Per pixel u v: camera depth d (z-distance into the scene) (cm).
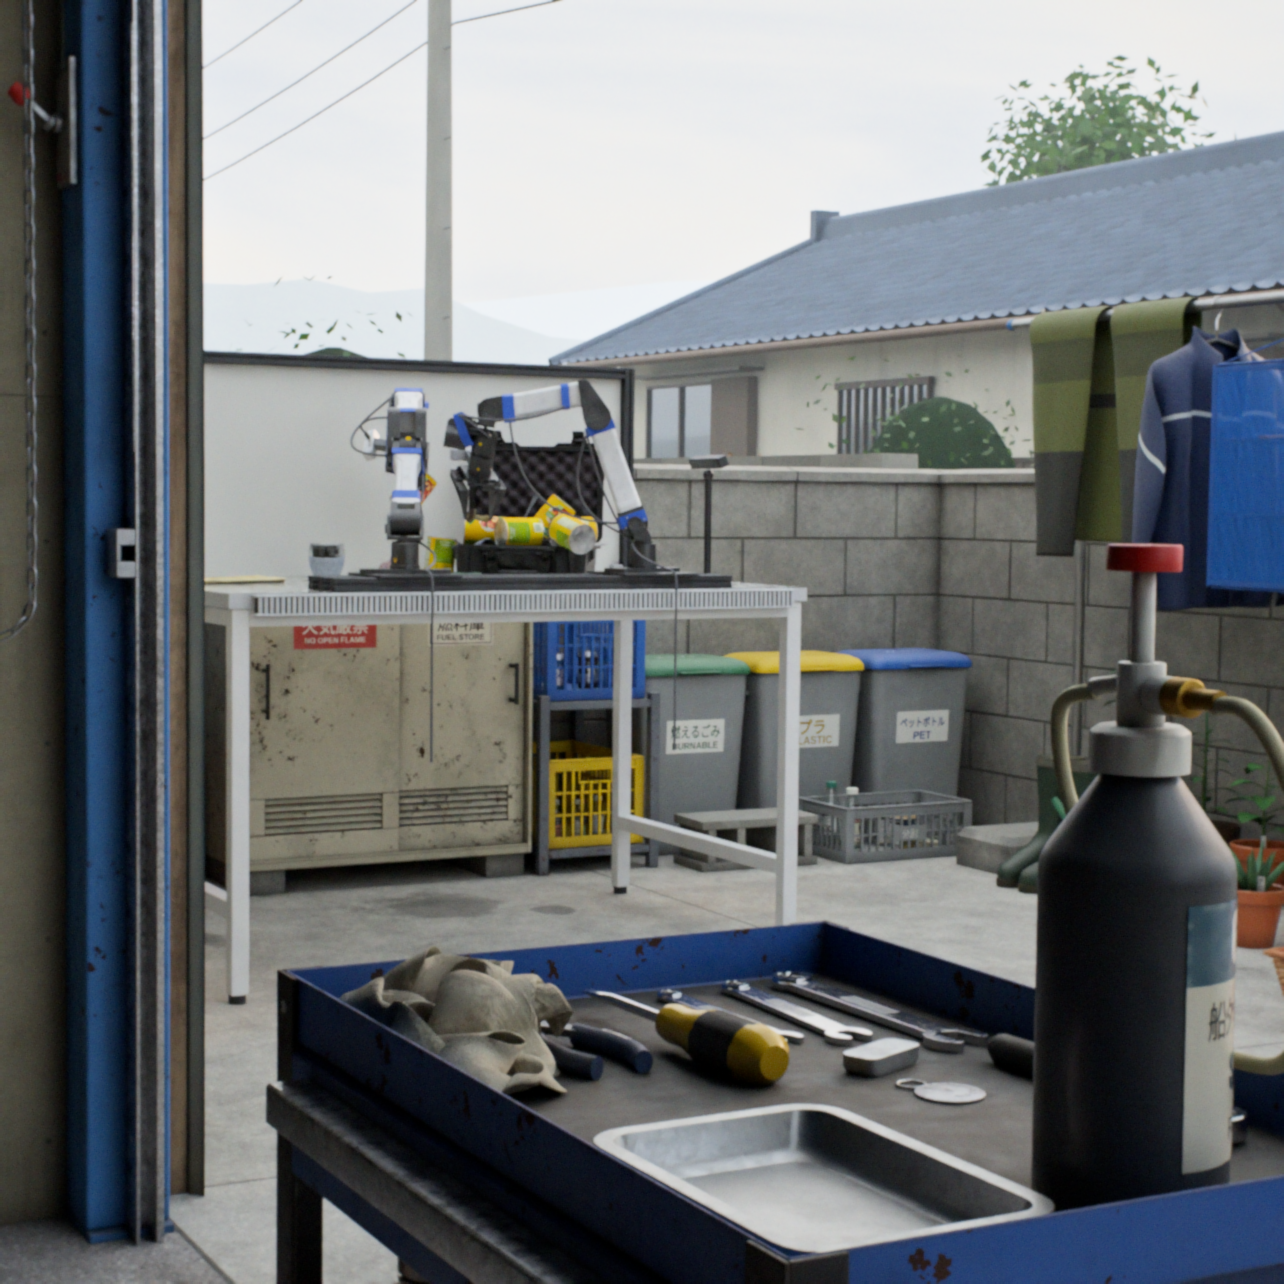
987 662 758.0
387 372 592.1
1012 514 744.5
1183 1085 101.9
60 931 342.2
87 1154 333.6
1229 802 656.7
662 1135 110.2
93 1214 334.4
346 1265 324.3
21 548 336.0
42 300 335.3
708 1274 93.7
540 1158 107.9
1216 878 102.1
